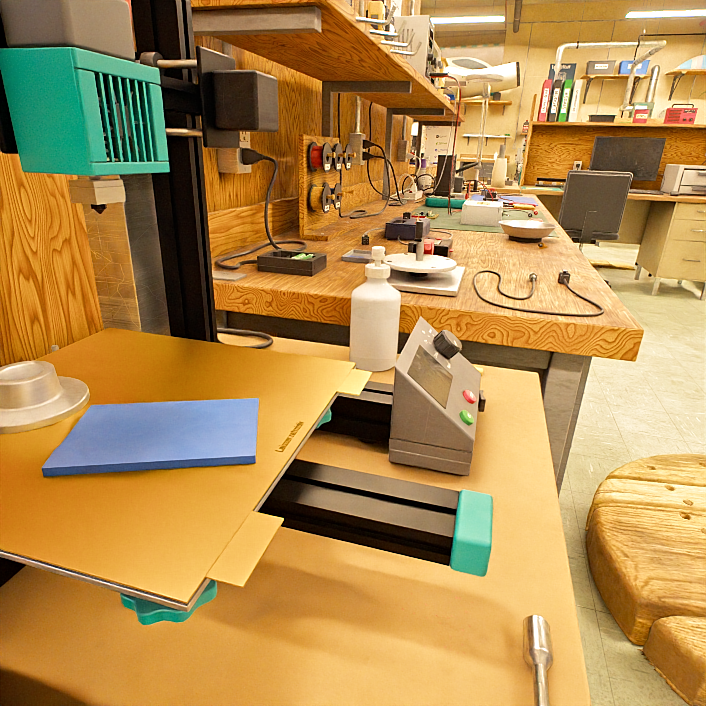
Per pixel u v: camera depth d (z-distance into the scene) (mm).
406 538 272
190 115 404
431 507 283
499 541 352
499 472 429
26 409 293
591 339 637
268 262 825
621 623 1093
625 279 4319
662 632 983
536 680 248
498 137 8920
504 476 424
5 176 542
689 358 2632
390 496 288
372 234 1246
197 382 349
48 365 311
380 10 1045
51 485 240
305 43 827
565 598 309
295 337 870
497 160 2846
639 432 1900
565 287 803
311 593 306
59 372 357
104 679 253
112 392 331
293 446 278
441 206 1889
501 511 382
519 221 1286
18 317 581
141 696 246
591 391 2220
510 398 560
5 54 217
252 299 753
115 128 237
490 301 698
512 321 657
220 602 298
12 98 224
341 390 345
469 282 813
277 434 290
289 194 1288
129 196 415
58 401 304
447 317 679
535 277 819
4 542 205
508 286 797
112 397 325
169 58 386
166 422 292
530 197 2512
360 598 304
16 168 553
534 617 278
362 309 586
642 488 1373
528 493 403
